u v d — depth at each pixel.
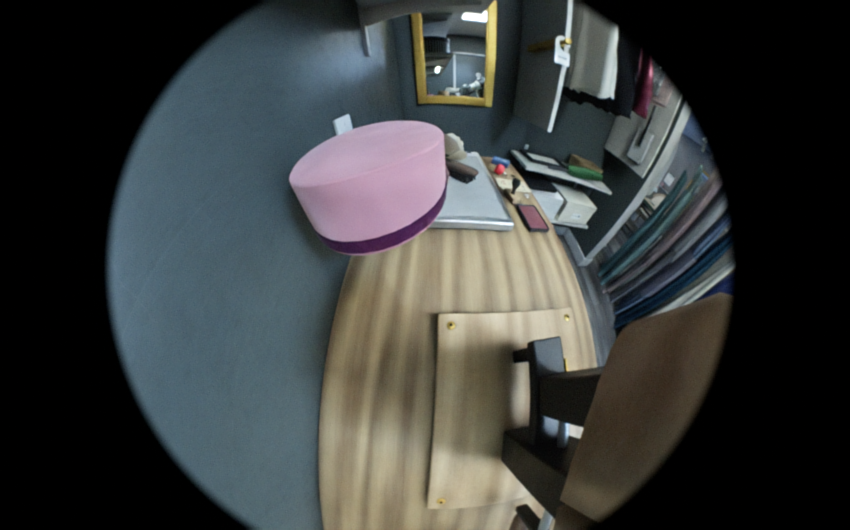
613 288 1.011
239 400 0.075
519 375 0.198
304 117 0.151
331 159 0.111
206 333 0.064
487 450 0.140
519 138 0.834
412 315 0.287
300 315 0.202
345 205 0.101
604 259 1.310
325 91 0.167
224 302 0.089
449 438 0.159
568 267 0.312
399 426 0.187
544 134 0.753
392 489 0.118
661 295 0.456
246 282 0.117
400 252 0.360
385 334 0.271
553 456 0.063
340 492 0.103
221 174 0.071
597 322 0.976
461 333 0.244
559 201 0.916
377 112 0.415
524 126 0.751
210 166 0.057
